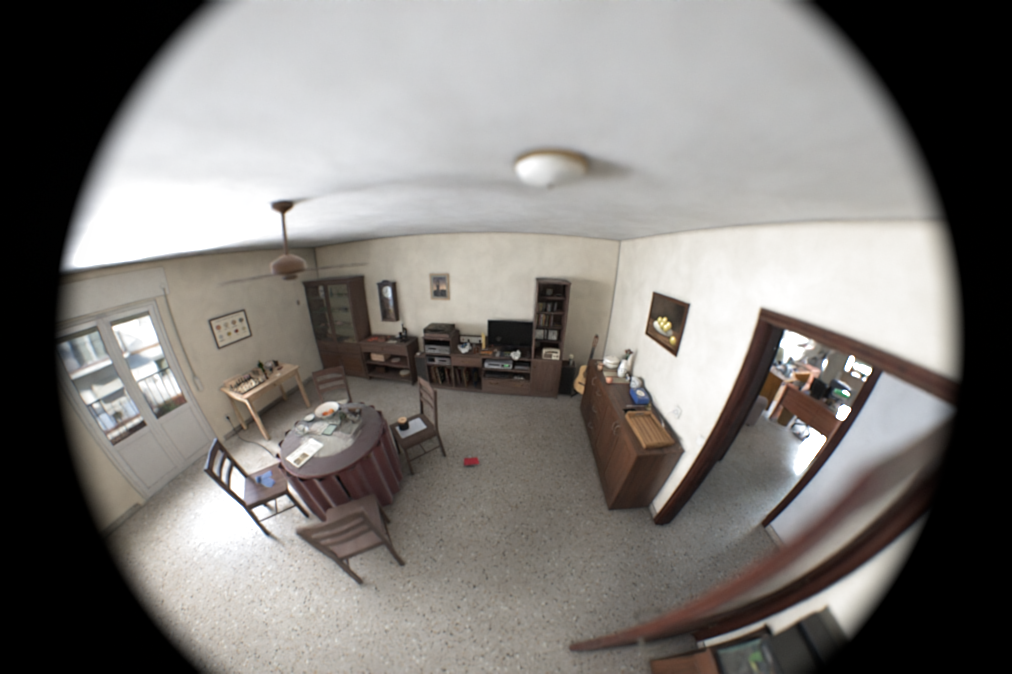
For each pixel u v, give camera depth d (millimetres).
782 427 2500
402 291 3739
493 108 427
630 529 1623
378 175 813
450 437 2799
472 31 202
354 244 3484
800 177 351
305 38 141
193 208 521
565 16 169
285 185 674
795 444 2101
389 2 130
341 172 703
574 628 934
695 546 1332
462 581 1255
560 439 2828
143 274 918
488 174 916
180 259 1309
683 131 394
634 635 407
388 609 972
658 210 1202
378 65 244
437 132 530
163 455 1077
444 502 1925
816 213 486
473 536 1625
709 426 1292
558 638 881
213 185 438
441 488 2075
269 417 2578
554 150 635
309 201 968
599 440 2431
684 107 309
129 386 818
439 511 1826
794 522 991
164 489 968
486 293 3640
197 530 868
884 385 559
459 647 818
